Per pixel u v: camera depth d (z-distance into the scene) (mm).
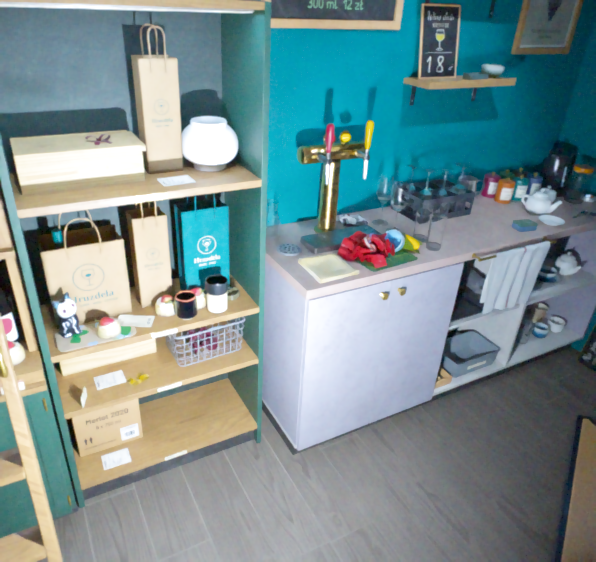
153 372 2008
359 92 2177
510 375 2863
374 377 2208
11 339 1648
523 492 2184
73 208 1488
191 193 1639
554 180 2764
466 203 2593
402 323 2129
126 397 1886
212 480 2168
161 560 1857
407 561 1895
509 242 2234
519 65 2536
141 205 1760
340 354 2033
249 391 2298
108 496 2078
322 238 2174
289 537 1957
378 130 2313
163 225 1834
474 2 2243
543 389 2772
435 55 2221
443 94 2394
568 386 2803
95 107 1712
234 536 1951
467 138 2596
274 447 2338
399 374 2286
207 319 1900
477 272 2782
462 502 2128
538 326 3029
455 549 1945
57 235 1713
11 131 1629
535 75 2619
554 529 2037
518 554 1938
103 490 2080
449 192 2445
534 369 2919
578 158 2857
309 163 2034
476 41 2344
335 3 1940
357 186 2403
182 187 1637
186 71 1797
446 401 2655
